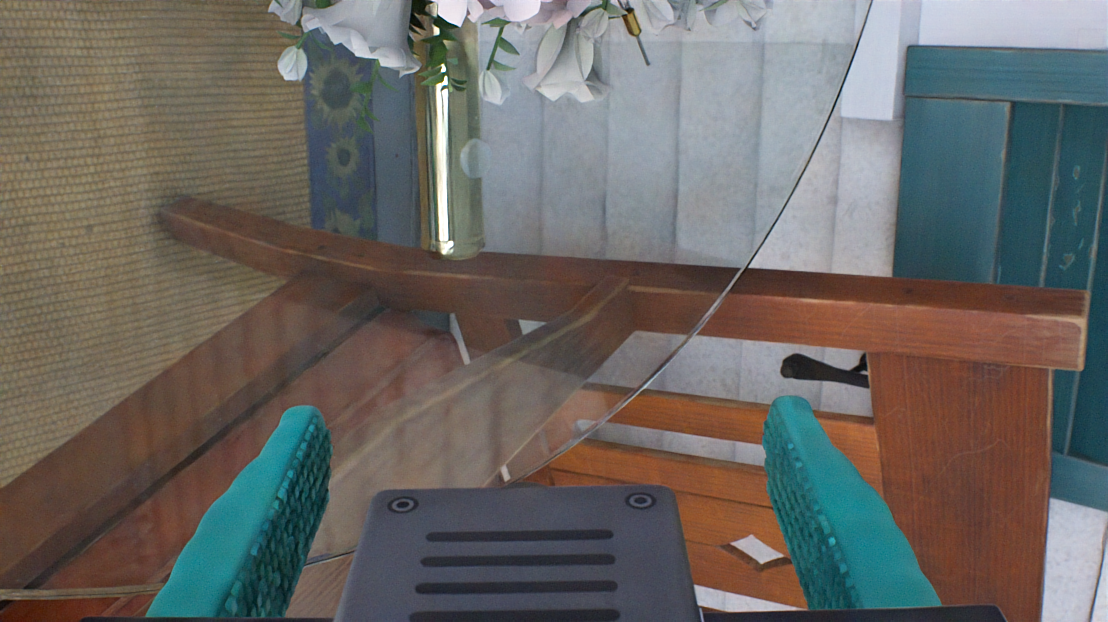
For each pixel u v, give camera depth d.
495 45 0.395
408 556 0.093
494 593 0.088
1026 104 0.940
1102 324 0.938
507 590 0.088
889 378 0.710
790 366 1.097
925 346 0.669
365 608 0.086
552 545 0.094
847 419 0.761
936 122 0.984
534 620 0.084
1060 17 0.929
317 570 0.574
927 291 0.666
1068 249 0.941
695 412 0.826
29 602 0.684
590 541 0.095
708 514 0.891
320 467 0.200
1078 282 0.936
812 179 1.149
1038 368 0.647
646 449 0.893
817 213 1.154
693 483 0.877
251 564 0.153
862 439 0.760
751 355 1.234
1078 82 0.892
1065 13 0.926
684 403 0.826
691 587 0.089
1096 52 0.877
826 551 0.156
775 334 0.722
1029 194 0.952
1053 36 0.937
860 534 0.152
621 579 0.089
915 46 0.979
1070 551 1.042
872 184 1.100
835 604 0.150
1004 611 0.798
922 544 0.797
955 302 0.649
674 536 0.095
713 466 0.855
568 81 0.325
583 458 0.928
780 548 0.873
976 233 0.984
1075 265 0.936
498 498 0.102
